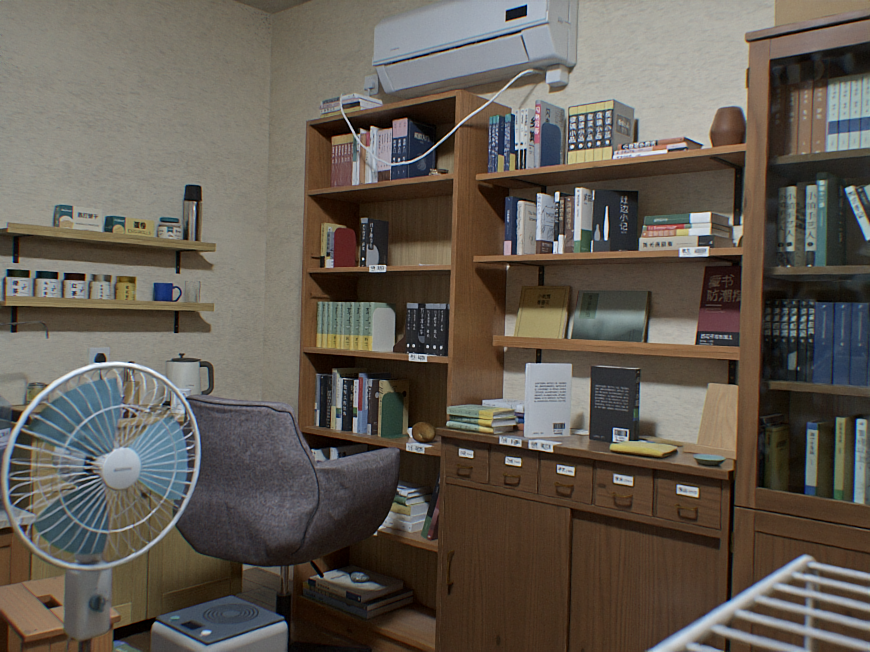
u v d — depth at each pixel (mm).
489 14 2838
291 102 3843
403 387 3184
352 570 3399
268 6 3844
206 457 2433
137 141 3444
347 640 3104
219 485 2416
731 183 2480
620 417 2492
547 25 2699
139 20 3437
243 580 3759
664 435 2609
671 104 2609
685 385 2566
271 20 3946
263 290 3953
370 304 3147
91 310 3313
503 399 2911
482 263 2906
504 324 3015
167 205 3556
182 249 3506
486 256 2793
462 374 2838
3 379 3066
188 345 3652
